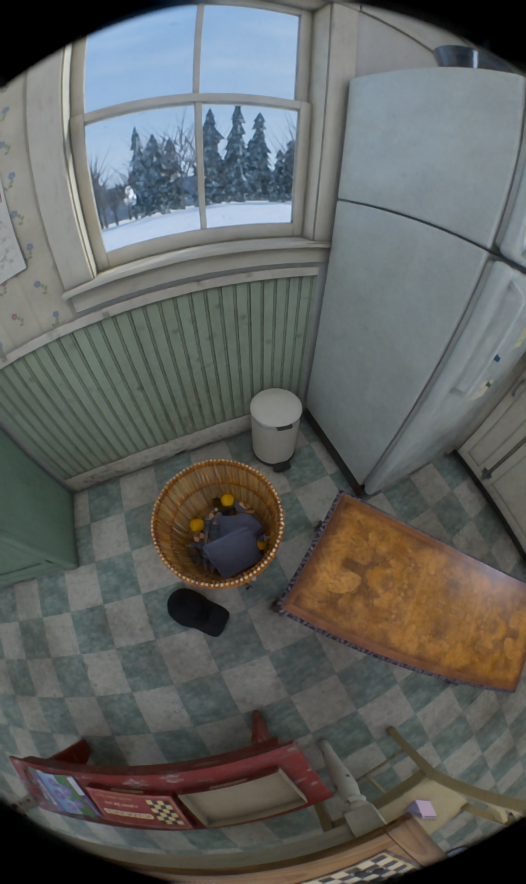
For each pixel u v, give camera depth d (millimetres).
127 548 1121
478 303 431
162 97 229
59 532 980
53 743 363
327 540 768
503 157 150
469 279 420
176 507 981
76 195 373
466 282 432
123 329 776
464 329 500
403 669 811
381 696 741
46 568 895
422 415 744
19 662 611
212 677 806
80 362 775
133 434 1183
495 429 1095
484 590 634
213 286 799
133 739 544
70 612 877
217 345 1024
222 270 771
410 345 689
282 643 916
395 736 547
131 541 1144
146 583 1032
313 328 1177
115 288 647
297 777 315
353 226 658
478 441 1226
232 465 949
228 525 1086
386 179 443
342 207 647
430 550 739
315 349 1222
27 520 762
